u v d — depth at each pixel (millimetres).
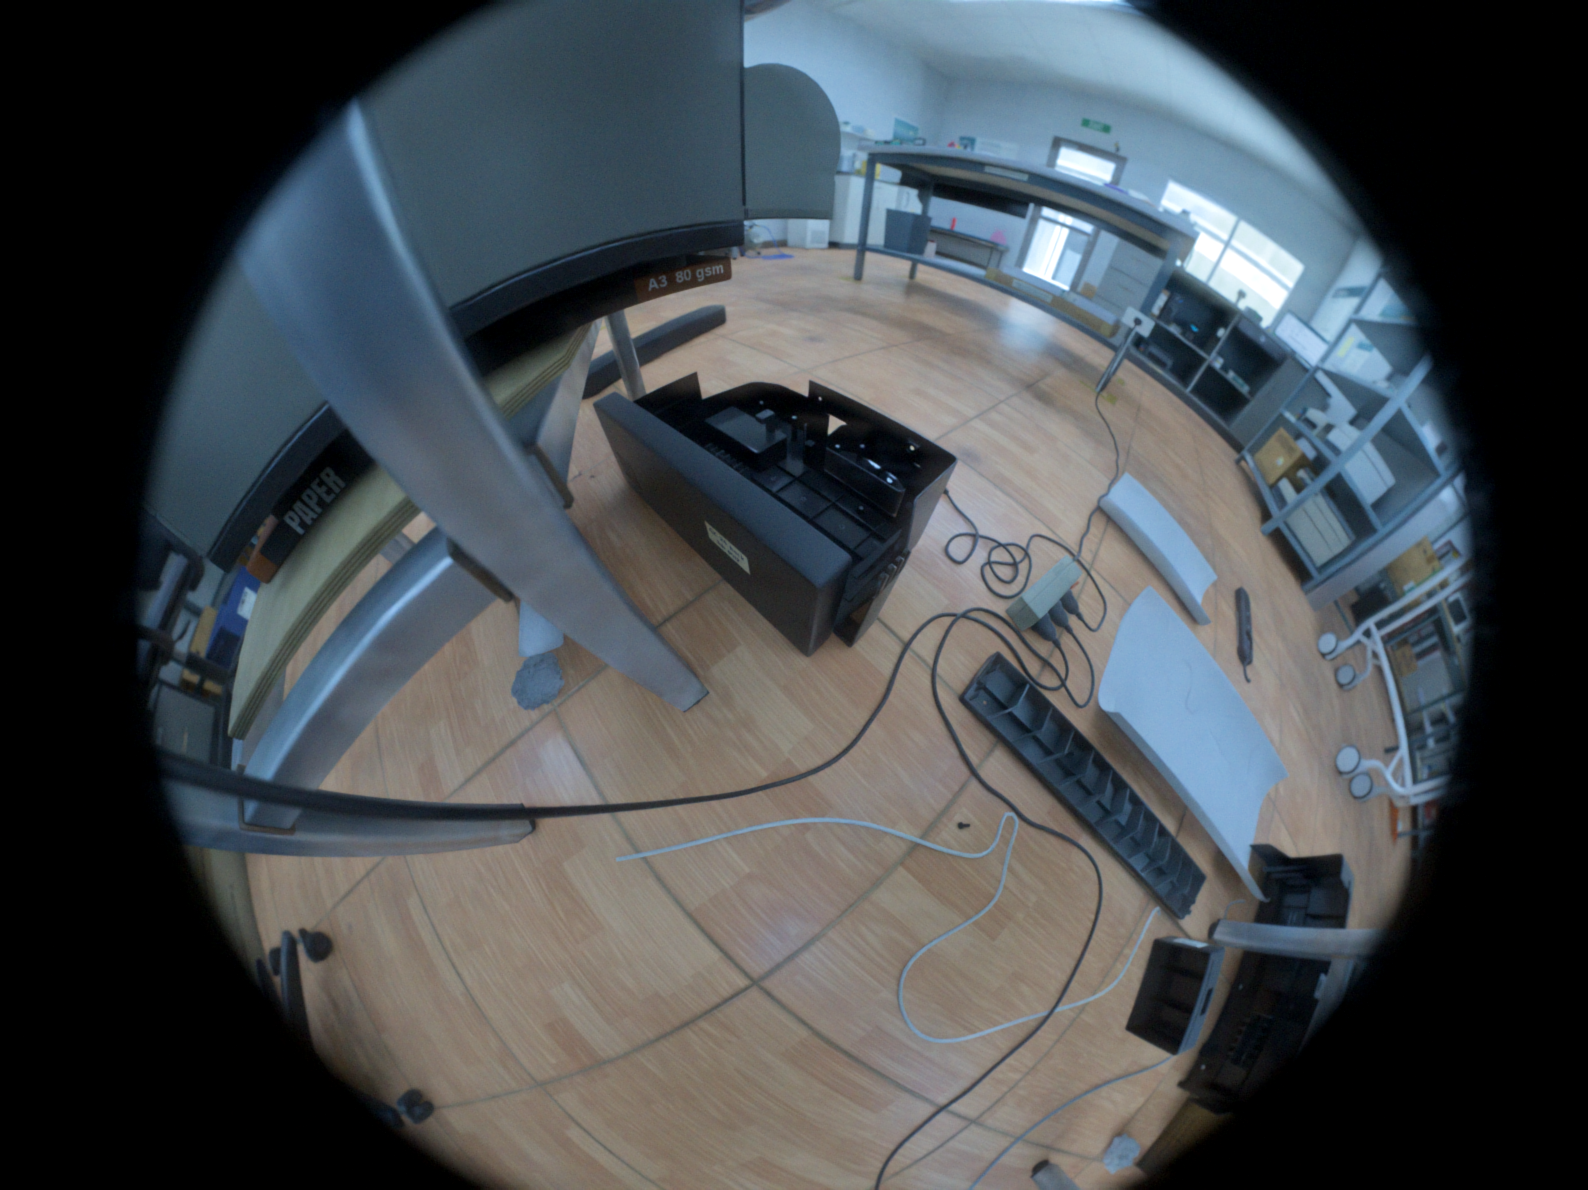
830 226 2296
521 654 366
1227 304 701
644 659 218
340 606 375
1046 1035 146
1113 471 664
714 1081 138
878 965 228
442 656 361
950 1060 150
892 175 2171
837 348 849
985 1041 159
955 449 618
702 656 394
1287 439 608
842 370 768
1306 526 488
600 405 380
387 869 180
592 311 158
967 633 421
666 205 105
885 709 371
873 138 1583
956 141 1730
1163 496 650
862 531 492
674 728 351
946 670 396
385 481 88
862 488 516
